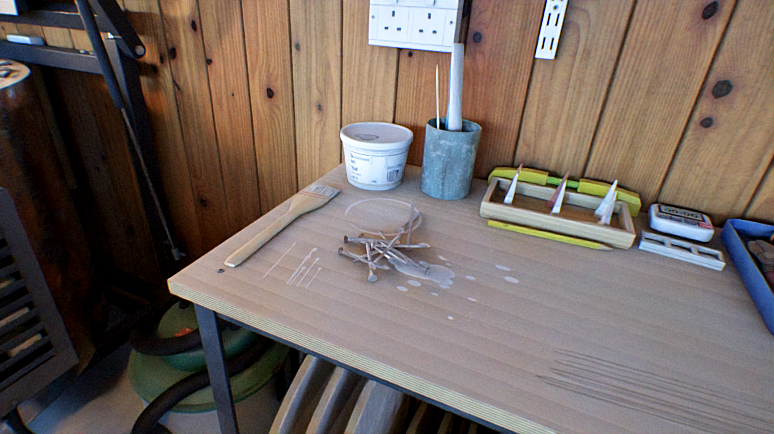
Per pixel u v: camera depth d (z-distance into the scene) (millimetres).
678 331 412
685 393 346
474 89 694
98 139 1189
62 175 981
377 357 368
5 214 678
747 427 320
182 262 1270
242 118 930
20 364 833
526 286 467
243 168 994
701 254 535
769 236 565
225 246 514
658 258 530
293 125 881
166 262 1154
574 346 389
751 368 373
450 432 930
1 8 897
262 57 841
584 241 547
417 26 657
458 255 517
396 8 659
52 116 1200
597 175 670
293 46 802
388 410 741
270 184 979
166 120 1037
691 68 562
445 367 361
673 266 515
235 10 821
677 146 608
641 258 528
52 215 894
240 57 864
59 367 826
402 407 870
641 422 320
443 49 655
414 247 510
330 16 745
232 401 594
